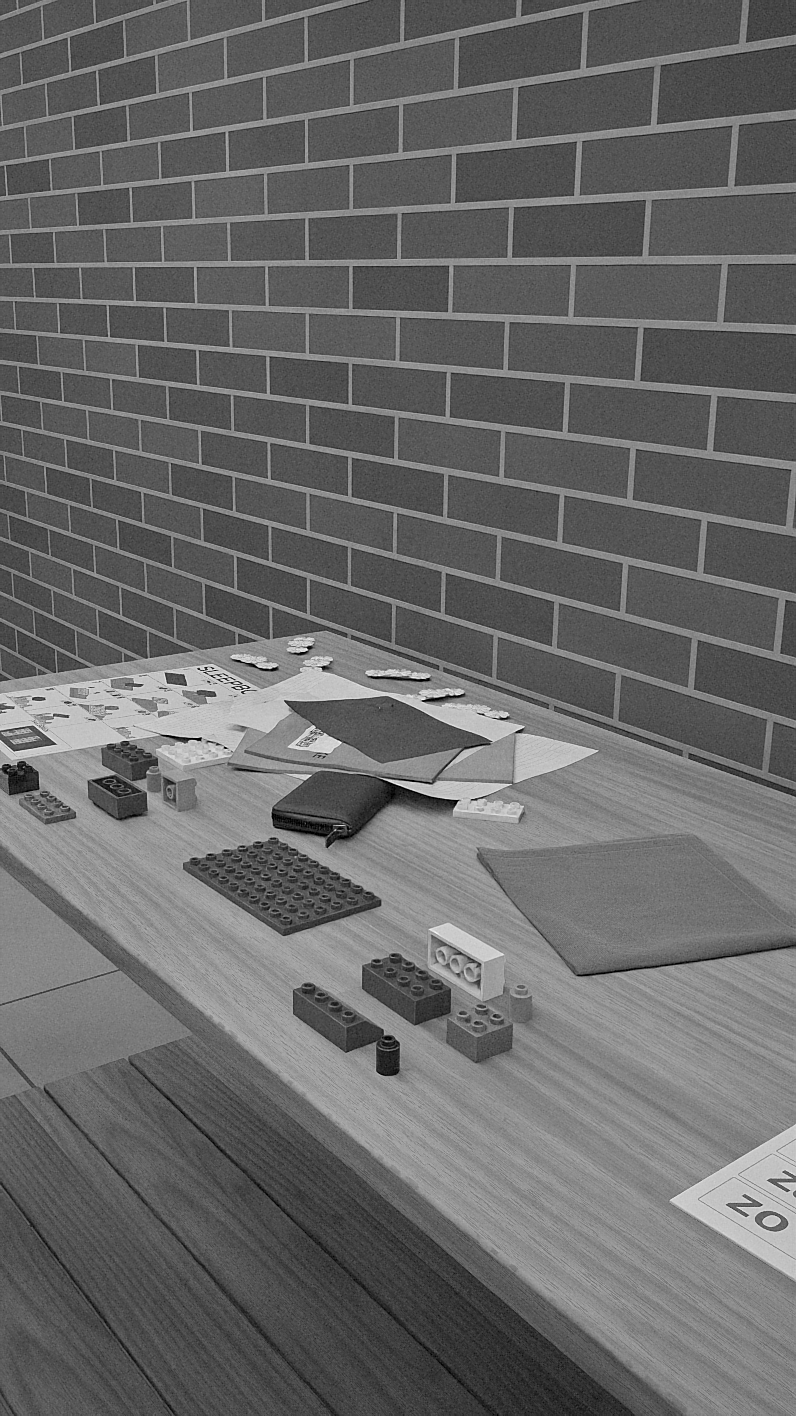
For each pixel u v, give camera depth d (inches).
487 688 69.35
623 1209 30.21
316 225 77.22
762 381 54.81
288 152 78.23
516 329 65.64
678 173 56.46
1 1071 88.21
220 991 39.28
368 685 69.59
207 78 83.75
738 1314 27.16
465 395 69.39
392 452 75.02
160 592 100.00
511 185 64.32
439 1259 70.99
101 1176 77.22
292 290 80.16
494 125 64.57
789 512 54.80
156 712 64.66
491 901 45.28
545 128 62.00
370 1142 32.45
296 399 81.69
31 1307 67.28
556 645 67.01
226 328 86.72
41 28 100.50
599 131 59.48
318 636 79.17
